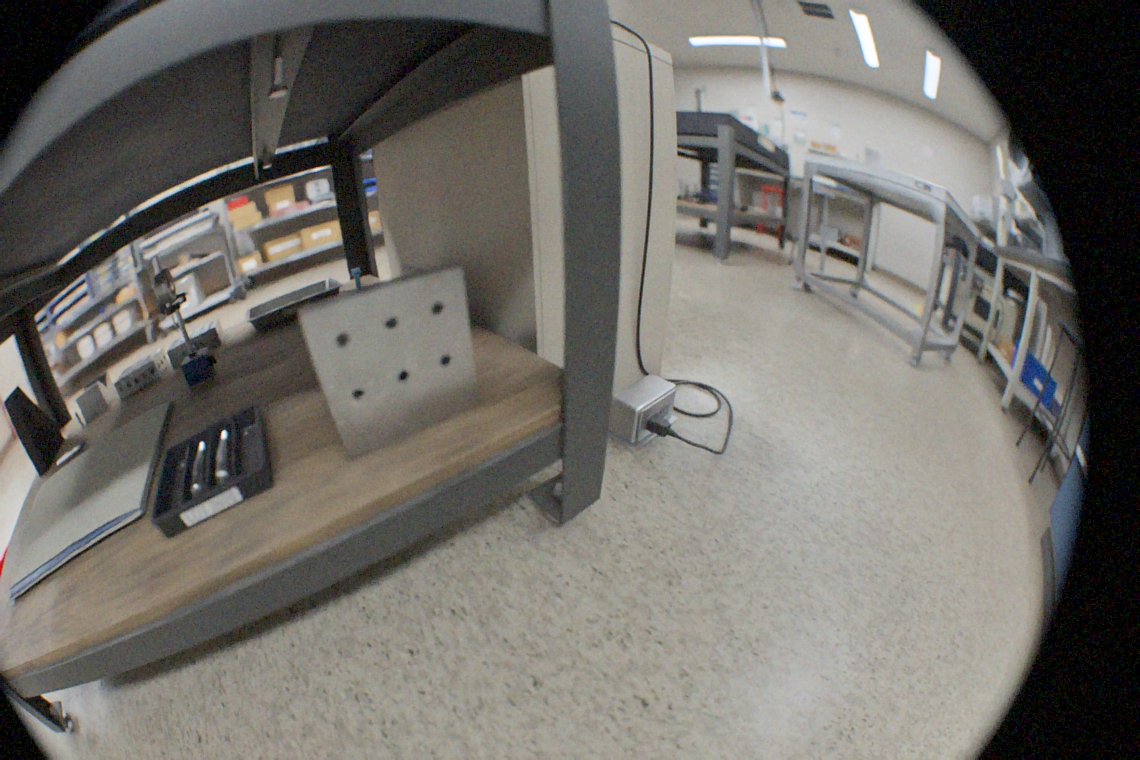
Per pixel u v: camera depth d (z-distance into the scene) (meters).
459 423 0.388
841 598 0.344
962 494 0.374
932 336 1.172
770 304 1.321
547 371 0.464
